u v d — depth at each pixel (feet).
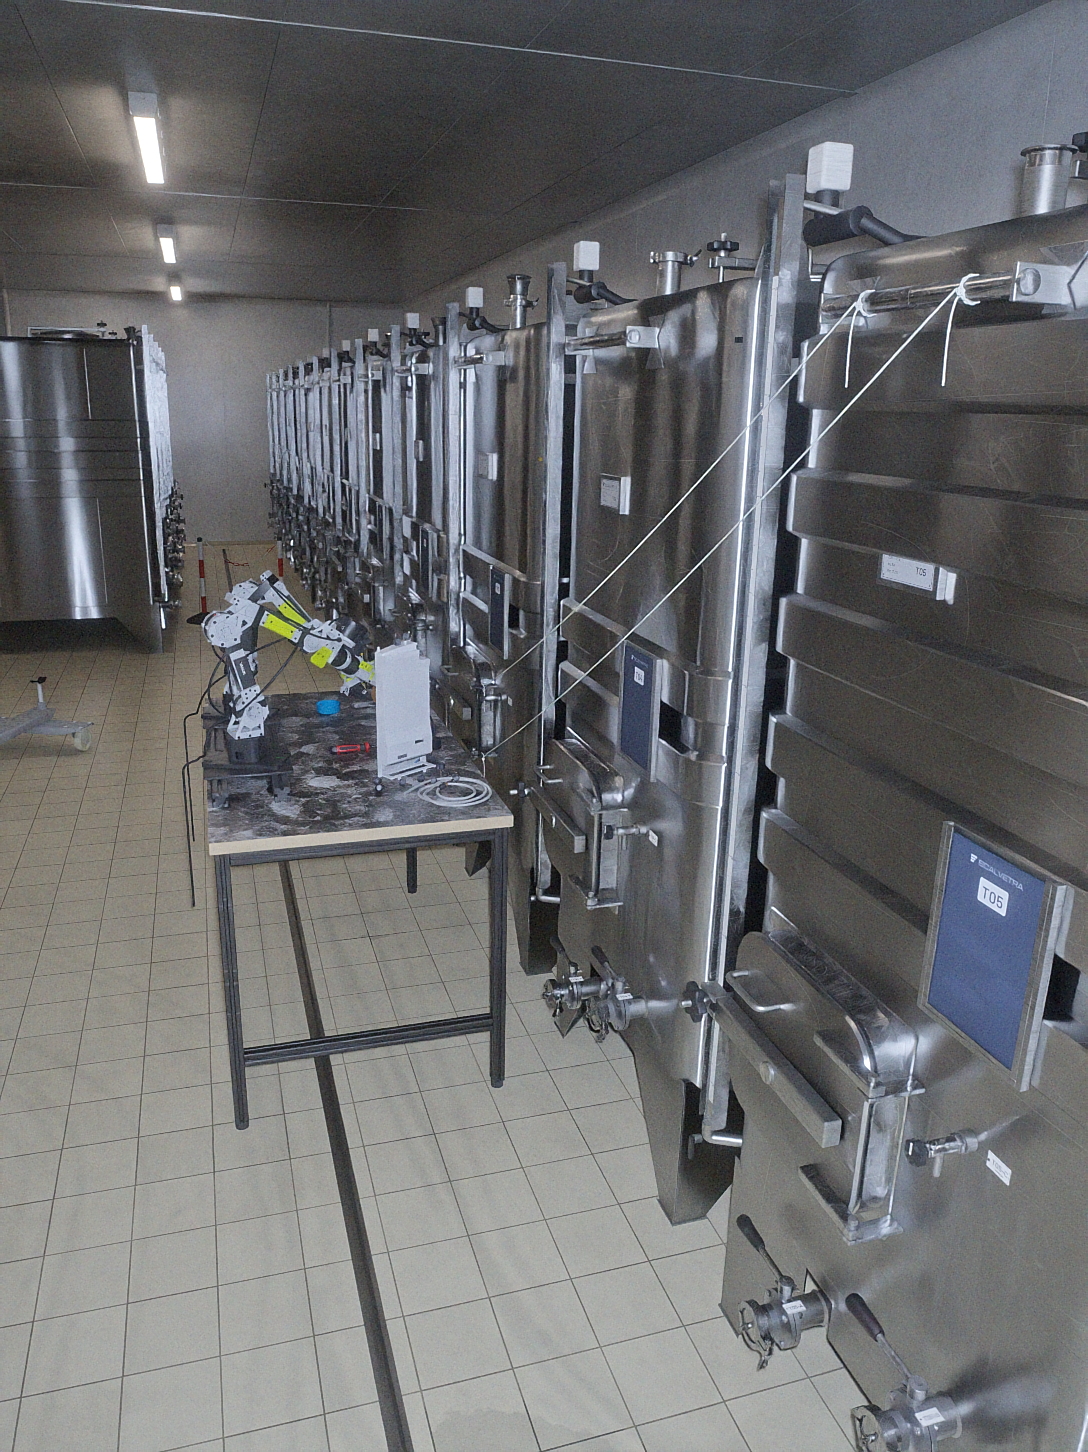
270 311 42.439
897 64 12.286
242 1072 8.583
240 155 17.609
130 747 18.322
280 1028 10.180
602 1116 9.006
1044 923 3.817
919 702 4.493
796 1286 5.790
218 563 39.317
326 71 13.051
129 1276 7.214
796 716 5.599
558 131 15.762
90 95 14.148
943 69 12.037
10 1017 10.236
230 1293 7.101
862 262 4.798
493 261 30.061
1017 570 3.890
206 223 24.424
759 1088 5.780
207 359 42.256
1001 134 11.302
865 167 13.634
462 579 13.549
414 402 14.781
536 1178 8.257
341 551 21.585
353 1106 9.066
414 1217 7.827
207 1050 9.802
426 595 14.856
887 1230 4.943
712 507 6.390
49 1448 5.973
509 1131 8.795
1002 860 4.031
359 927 12.191
